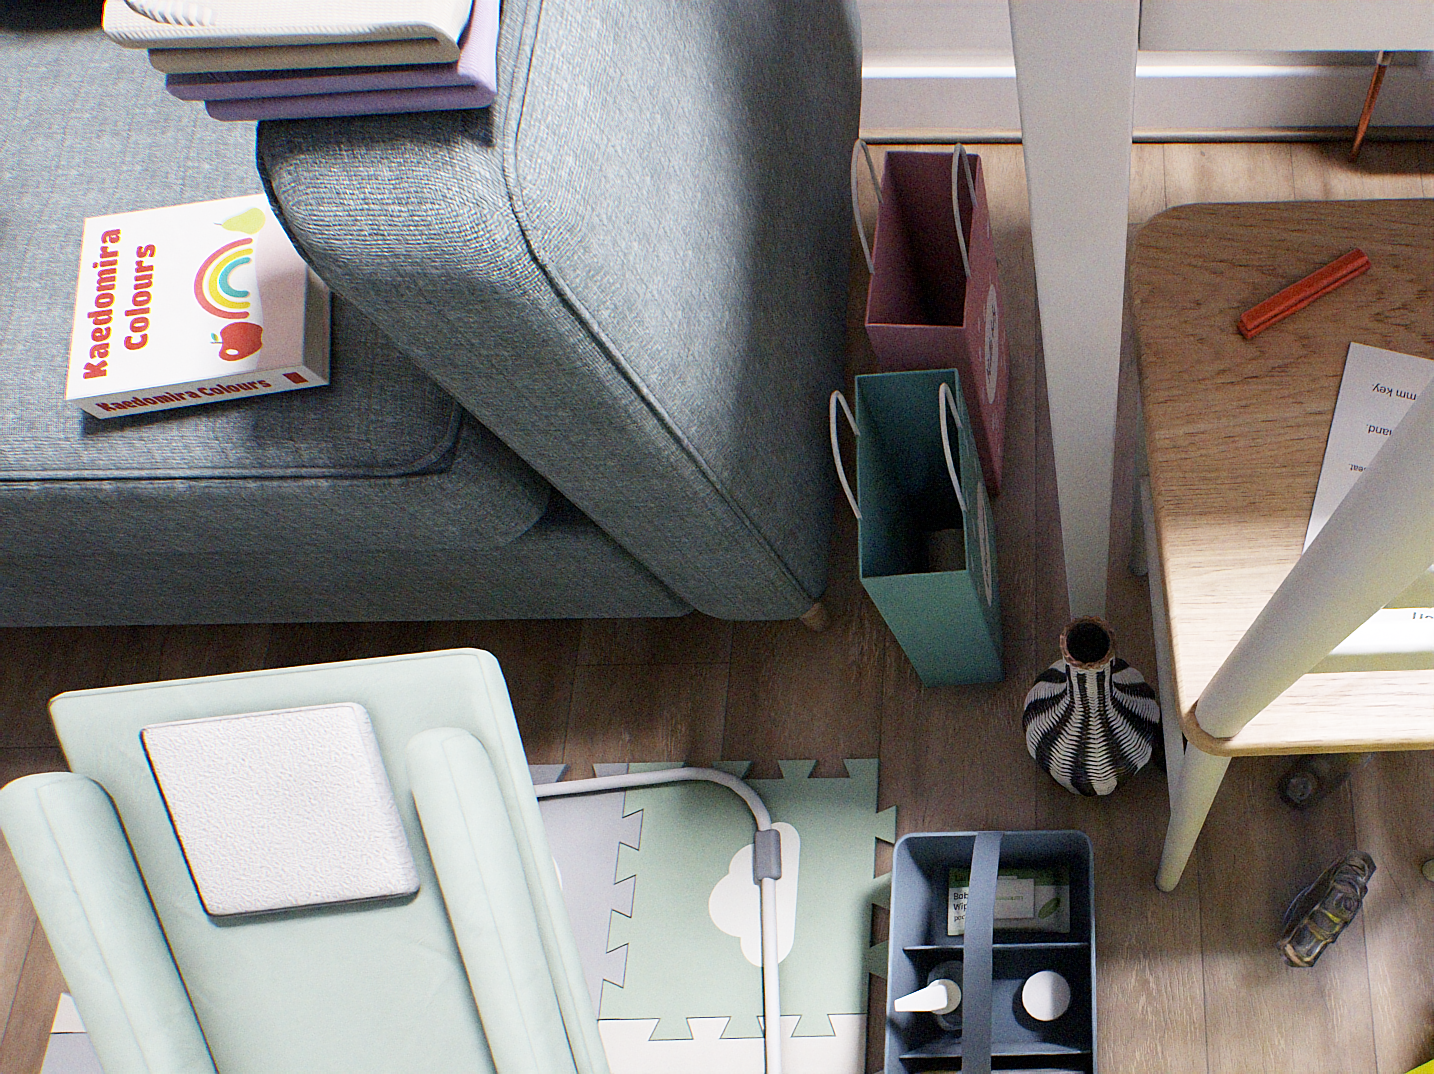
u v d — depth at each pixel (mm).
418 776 515
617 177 447
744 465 613
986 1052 633
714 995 859
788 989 861
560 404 488
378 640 957
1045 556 994
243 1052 591
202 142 559
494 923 544
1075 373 498
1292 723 470
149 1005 549
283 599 765
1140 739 765
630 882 885
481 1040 604
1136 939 888
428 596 766
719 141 567
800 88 737
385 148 371
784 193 693
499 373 462
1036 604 979
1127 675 762
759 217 637
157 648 951
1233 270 543
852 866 892
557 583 746
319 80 351
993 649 860
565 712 939
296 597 762
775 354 656
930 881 890
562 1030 593
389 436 535
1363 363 525
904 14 1006
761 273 636
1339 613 219
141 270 521
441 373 463
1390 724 470
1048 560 992
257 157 383
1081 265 422
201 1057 576
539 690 945
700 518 615
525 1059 561
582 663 953
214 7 330
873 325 749
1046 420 1038
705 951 869
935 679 929
